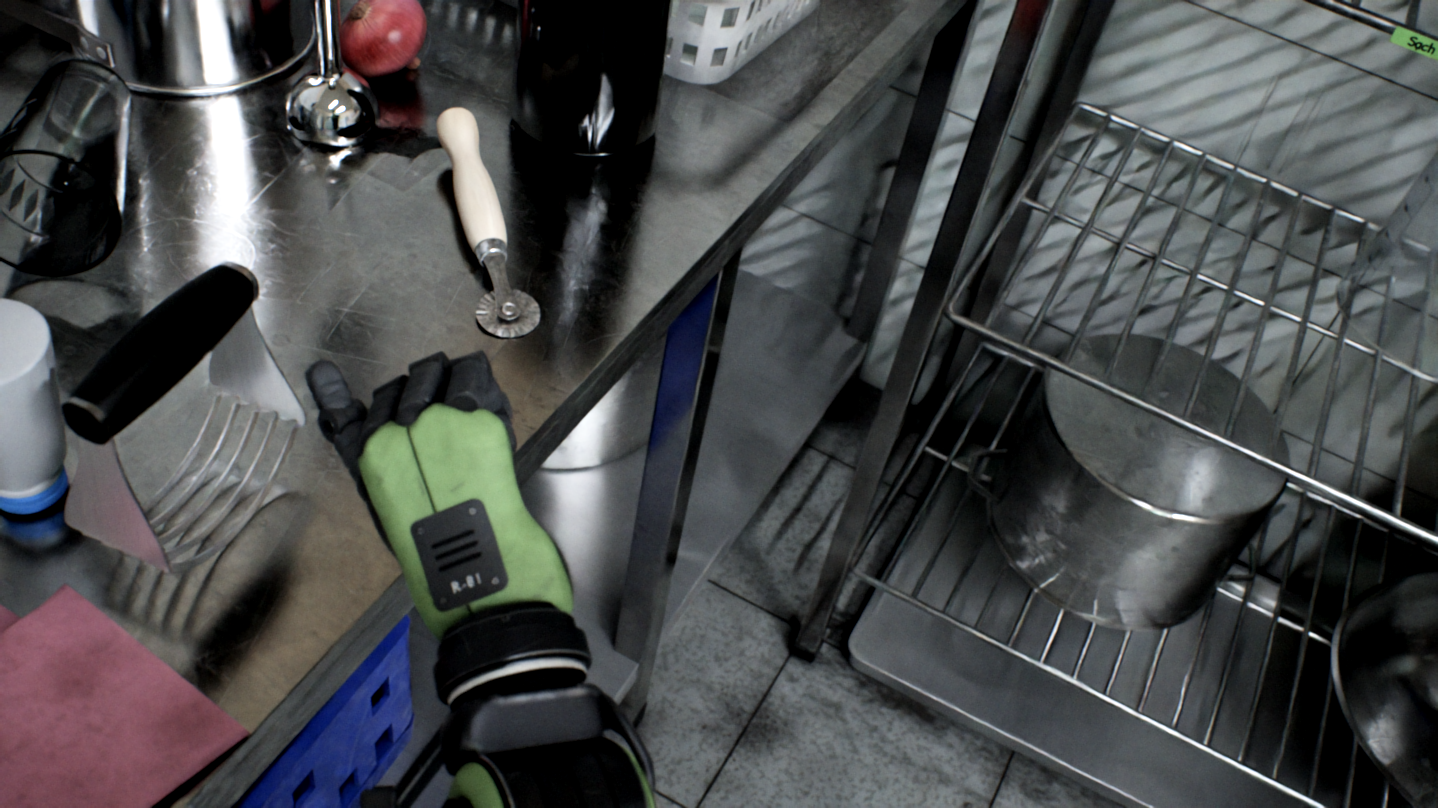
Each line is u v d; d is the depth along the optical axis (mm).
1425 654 1370
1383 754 1383
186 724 565
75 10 893
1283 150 1466
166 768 548
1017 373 1842
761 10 1013
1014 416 1891
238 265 604
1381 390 1583
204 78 909
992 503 1558
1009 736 1536
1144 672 1674
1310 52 1386
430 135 922
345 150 894
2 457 592
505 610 519
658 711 1525
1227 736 1621
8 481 607
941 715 1583
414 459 536
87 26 890
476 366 574
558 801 477
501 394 600
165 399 707
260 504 664
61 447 623
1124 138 1553
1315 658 1736
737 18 980
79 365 714
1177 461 1390
